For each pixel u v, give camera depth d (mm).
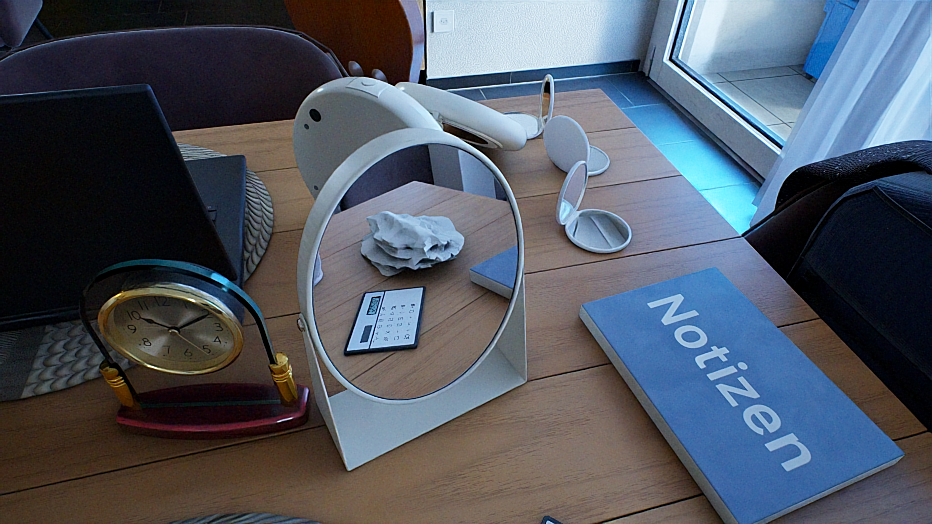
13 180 356
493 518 382
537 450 419
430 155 317
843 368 484
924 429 442
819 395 444
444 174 328
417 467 407
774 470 396
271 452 412
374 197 311
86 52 858
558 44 2511
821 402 439
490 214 361
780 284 558
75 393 443
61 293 458
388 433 423
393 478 400
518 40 2449
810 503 396
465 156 329
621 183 679
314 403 443
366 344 359
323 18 990
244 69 916
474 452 417
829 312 560
